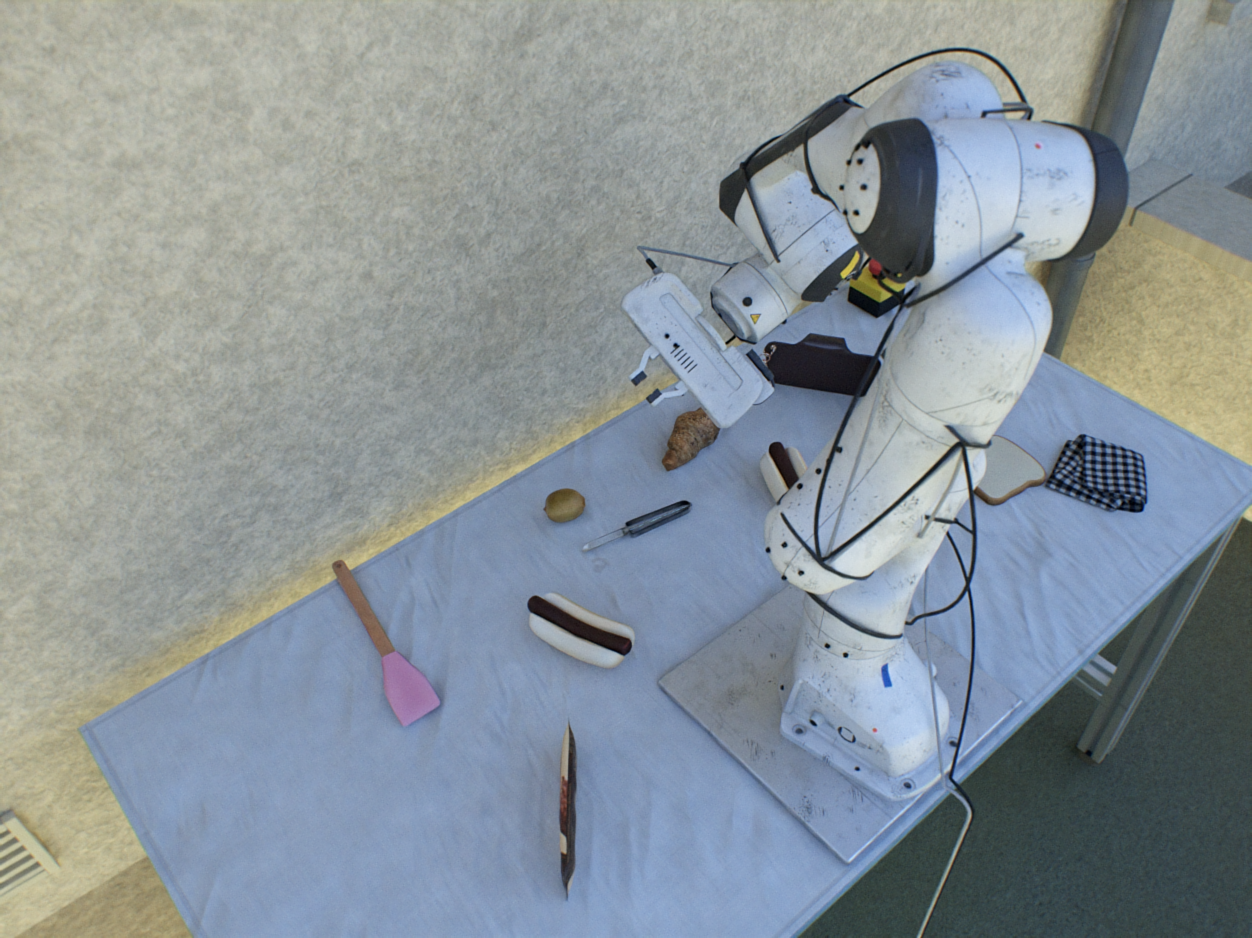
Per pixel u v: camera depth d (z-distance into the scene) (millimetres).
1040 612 1377
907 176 772
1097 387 1682
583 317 1570
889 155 778
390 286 1320
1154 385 2530
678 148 1500
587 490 1554
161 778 1244
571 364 1610
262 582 1459
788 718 1252
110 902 1625
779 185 1166
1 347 1058
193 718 1300
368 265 1282
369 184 1222
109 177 1034
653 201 1528
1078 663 1320
